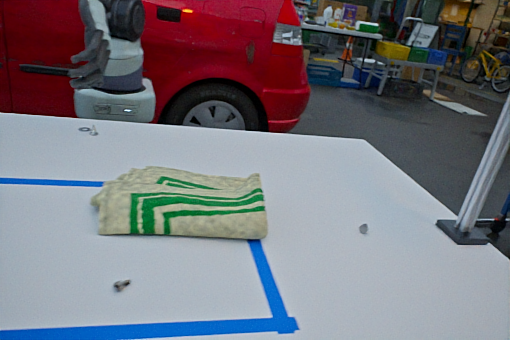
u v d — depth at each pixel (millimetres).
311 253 582
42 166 689
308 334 444
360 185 821
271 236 606
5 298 425
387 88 5758
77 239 529
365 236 647
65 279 462
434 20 8569
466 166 3524
